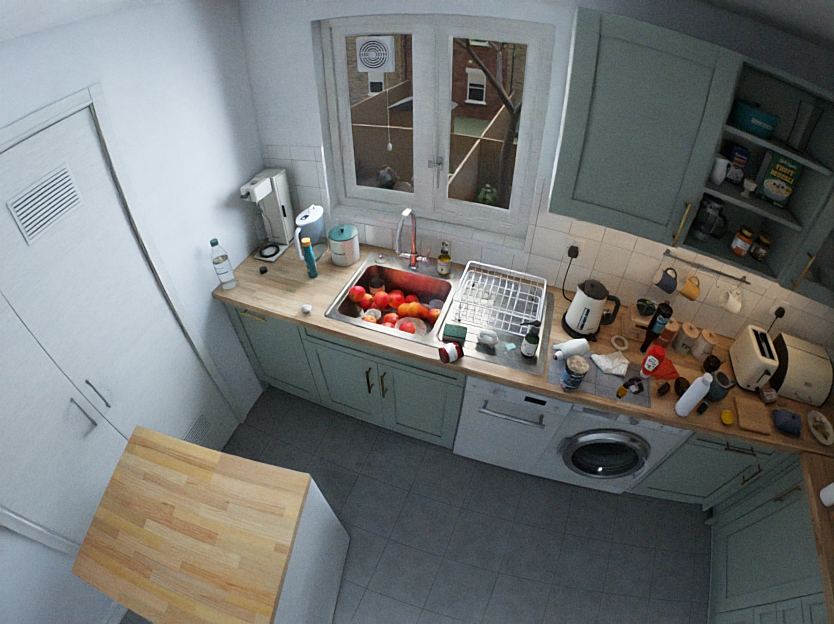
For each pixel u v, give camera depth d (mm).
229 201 1745
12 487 809
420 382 1695
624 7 856
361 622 1451
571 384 1322
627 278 1573
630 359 1443
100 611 1157
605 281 1635
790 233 891
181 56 1142
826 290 854
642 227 1109
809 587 703
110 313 1225
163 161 1282
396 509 1903
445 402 1747
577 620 1375
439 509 1897
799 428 1030
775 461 1161
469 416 1720
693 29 793
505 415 1528
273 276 1868
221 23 1241
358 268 1886
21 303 831
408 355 1527
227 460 1149
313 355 1881
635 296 1614
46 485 958
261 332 1950
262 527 992
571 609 1424
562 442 1653
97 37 776
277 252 1976
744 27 694
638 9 839
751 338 1244
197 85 1288
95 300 1142
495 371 1433
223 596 820
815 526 784
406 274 1878
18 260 792
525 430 1641
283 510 1037
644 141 928
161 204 1347
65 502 1043
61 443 1037
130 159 1124
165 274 1459
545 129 1302
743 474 1304
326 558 1347
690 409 1175
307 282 1826
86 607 1078
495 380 1436
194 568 869
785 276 929
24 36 559
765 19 597
